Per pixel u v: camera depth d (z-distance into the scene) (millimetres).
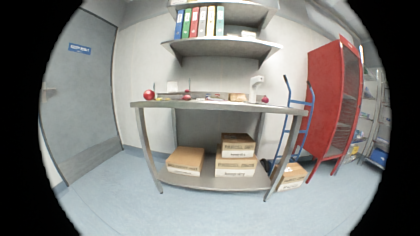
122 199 479
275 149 1050
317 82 668
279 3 578
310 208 427
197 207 588
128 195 538
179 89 936
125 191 563
